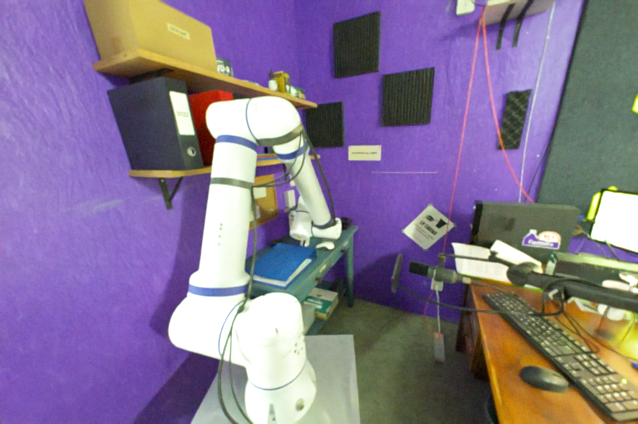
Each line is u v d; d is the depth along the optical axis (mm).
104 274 748
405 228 1673
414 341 1598
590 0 994
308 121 1682
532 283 604
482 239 1211
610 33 999
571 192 1217
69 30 630
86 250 703
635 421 493
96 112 695
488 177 1367
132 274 820
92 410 753
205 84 861
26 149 583
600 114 1086
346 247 1673
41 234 619
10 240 574
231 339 532
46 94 604
